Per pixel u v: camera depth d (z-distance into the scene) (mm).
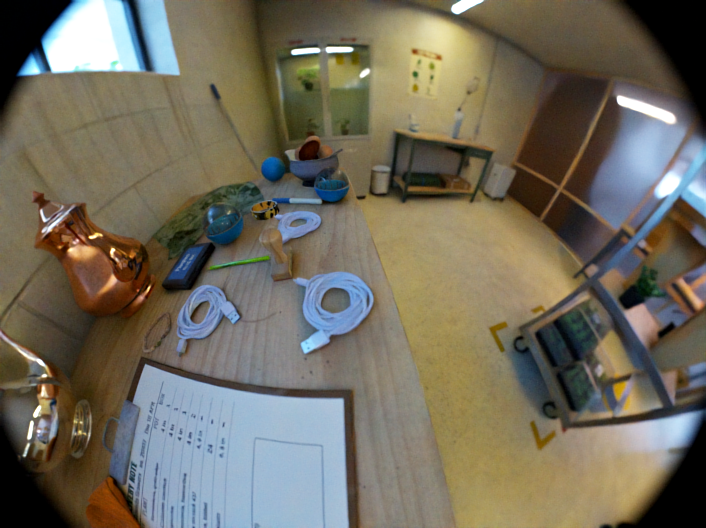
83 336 121
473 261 1401
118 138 178
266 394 132
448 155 2146
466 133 1869
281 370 151
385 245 1550
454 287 1219
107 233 133
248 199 414
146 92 203
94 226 110
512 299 1108
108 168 176
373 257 255
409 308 1119
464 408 676
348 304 203
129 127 198
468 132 1855
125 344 141
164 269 248
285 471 87
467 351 891
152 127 275
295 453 98
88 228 85
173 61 241
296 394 134
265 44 890
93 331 138
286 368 153
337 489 79
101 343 129
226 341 168
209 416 109
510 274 1284
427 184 2071
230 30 436
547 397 586
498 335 931
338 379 147
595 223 1282
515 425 544
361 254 260
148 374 121
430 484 78
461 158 2183
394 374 149
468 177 2451
